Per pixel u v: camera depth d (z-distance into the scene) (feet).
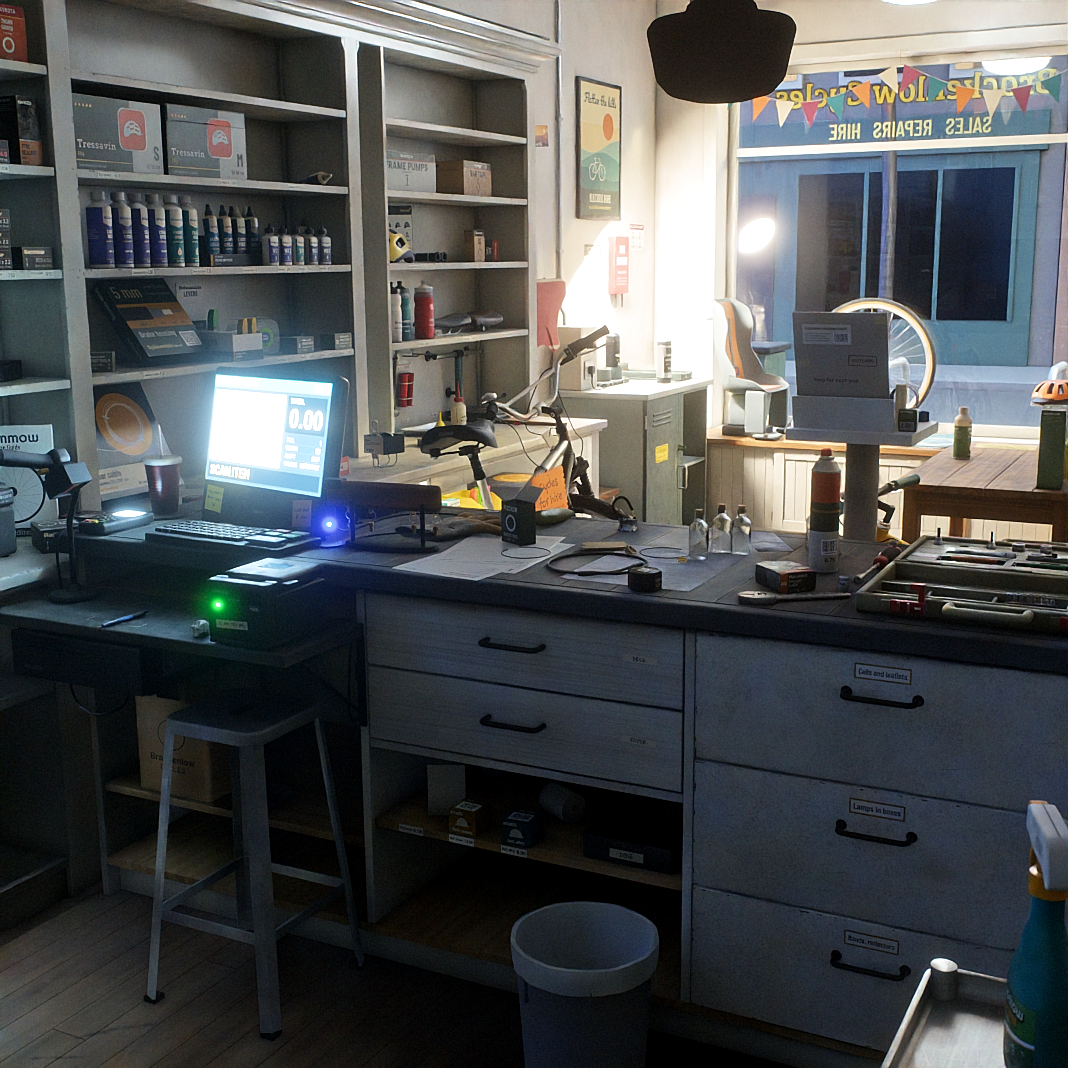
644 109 23.898
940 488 15.152
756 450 23.253
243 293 14.791
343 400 9.805
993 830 7.432
